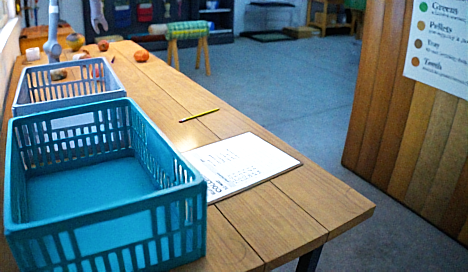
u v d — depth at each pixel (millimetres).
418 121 1661
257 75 4245
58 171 805
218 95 3579
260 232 628
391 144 1861
